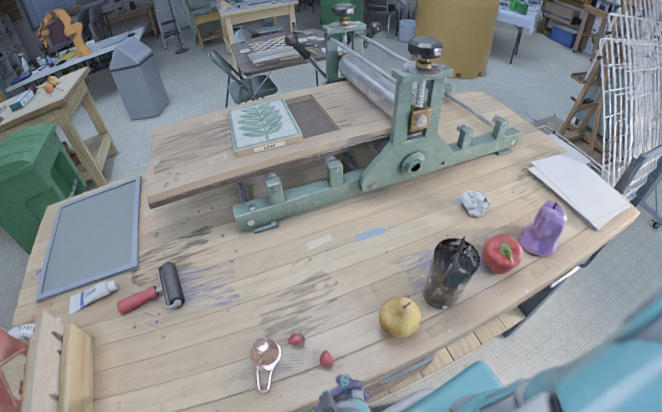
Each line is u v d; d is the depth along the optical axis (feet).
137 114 9.898
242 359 1.691
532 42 15.558
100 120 7.707
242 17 10.509
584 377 0.423
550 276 1.950
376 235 2.302
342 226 2.377
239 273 2.114
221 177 2.092
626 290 4.693
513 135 2.837
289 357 1.699
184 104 10.567
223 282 2.065
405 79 1.842
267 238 2.323
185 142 2.374
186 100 10.796
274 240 2.308
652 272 4.867
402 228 2.338
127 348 1.708
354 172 2.491
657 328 0.375
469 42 10.068
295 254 2.213
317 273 2.097
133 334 1.778
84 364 1.519
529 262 2.048
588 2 13.301
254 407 1.496
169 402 1.491
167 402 1.490
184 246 2.291
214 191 2.715
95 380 1.539
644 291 4.609
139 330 1.801
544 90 10.703
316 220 2.430
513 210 2.409
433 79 1.985
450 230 2.301
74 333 1.544
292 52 6.785
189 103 10.583
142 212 2.570
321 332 1.806
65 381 1.304
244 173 2.147
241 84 6.864
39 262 2.183
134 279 2.080
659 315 0.413
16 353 1.311
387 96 2.269
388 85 2.304
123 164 8.195
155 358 1.674
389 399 3.964
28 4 14.611
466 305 1.866
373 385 2.875
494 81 11.089
